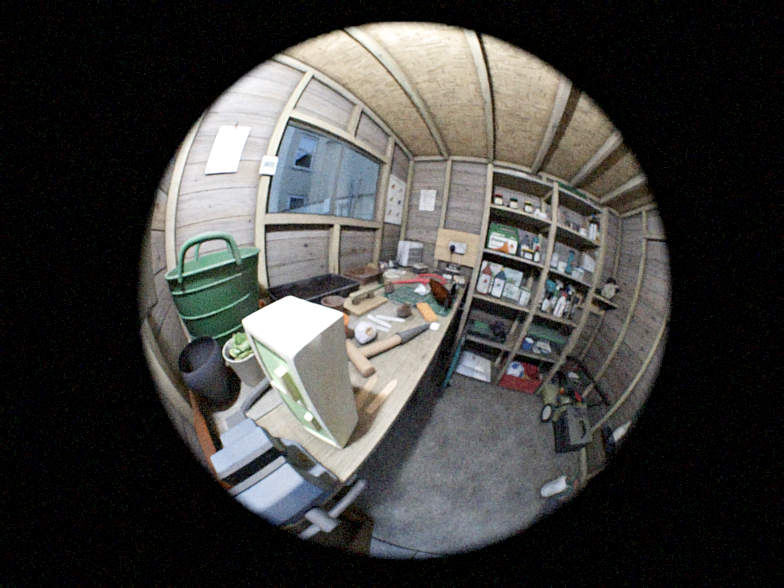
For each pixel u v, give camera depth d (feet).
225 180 0.753
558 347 3.579
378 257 4.154
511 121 1.459
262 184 1.215
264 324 0.317
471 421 2.868
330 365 0.402
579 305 2.893
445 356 5.241
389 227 4.463
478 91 1.020
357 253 3.612
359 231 3.440
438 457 2.036
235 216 1.124
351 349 1.106
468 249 4.252
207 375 0.280
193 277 0.349
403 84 1.120
